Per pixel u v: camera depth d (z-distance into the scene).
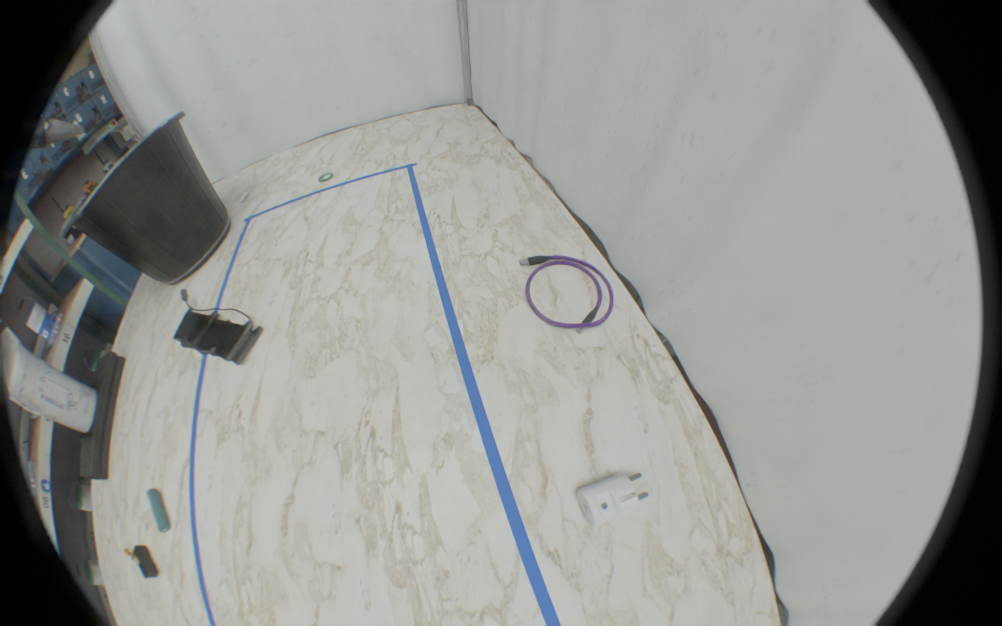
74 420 0.143
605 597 0.168
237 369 0.289
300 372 0.288
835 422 0.111
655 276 0.292
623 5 0.163
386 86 0.624
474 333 0.309
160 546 0.152
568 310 0.322
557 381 0.276
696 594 0.155
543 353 0.294
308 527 0.202
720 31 0.105
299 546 0.191
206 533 0.180
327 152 0.598
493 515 0.213
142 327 0.332
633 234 0.298
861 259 0.083
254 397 0.270
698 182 0.196
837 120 0.066
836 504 0.095
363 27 0.466
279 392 0.274
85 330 0.472
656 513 0.203
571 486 0.223
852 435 0.095
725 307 0.207
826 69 0.055
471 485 0.227
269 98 0.512
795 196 0.116
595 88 0.262
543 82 0.354
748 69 0.106
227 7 0.259
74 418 0.143
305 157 0.599
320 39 0.450
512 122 0.529
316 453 0.240
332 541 0.197
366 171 0.519
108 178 0.158
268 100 0.515
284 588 0.165
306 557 0.186
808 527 0.118
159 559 0.141
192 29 0.247
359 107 0.641
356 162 0.547
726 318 0.208
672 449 0.233
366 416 0.261
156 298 0.369
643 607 0.158
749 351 0.187
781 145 0.110
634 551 0.187
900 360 0.062
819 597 0.076
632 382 0.272
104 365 0.245
